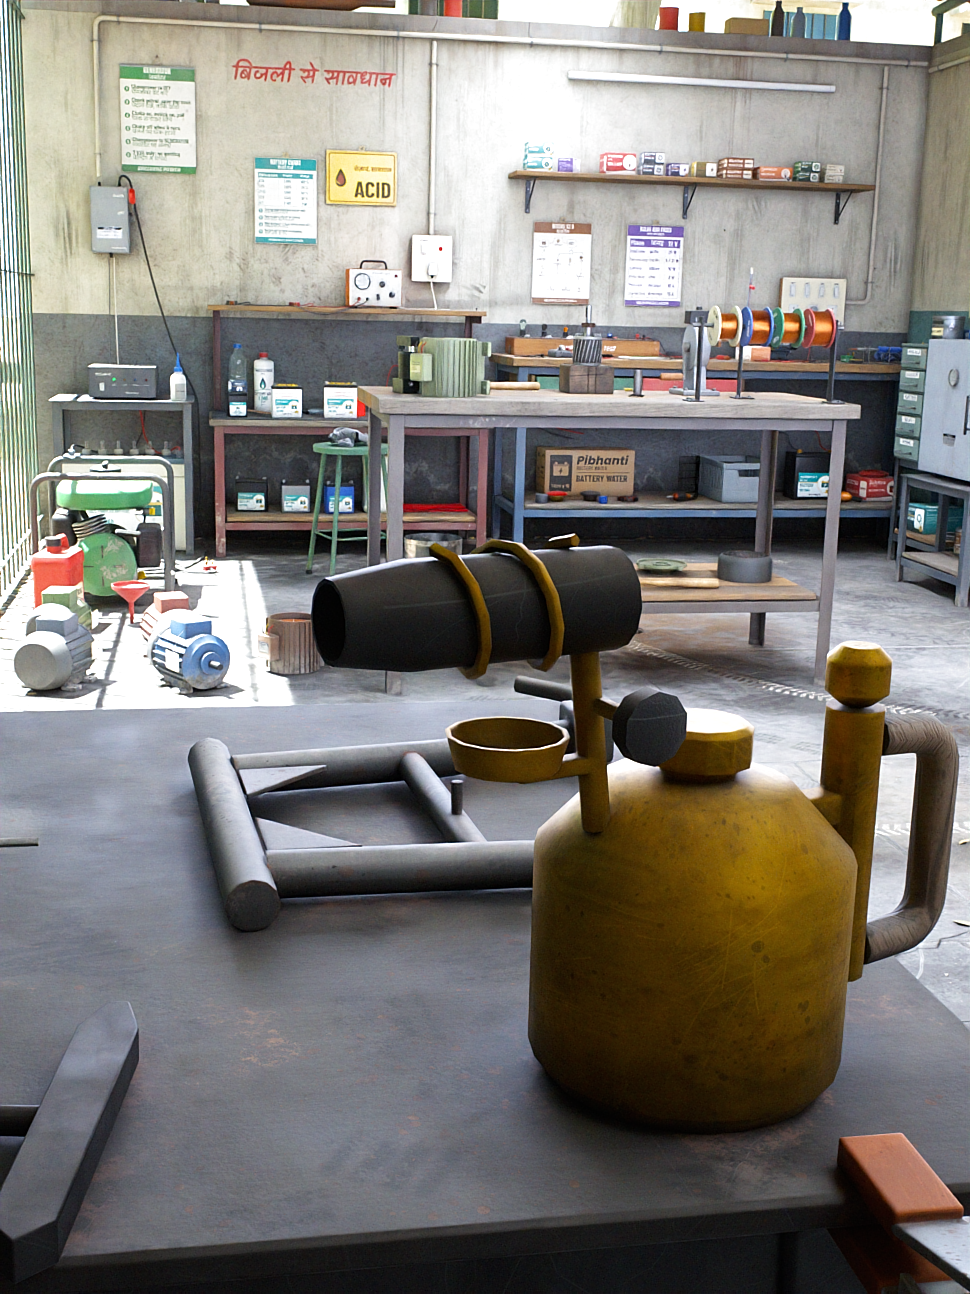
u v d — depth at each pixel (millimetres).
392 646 430
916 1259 449
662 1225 450
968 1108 512
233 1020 563
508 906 677
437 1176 465
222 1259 427
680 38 6410
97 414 6343
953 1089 525
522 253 6498
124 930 641
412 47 6232
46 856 724
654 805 491
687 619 5042
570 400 3881
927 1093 522
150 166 6152
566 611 455
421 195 6371
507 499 6669
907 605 5386
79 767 863
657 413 3906
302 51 6162
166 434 6410
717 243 6634
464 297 6497
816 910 481
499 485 6653
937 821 575
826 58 6516
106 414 6349
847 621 5074
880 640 4786
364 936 641
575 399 3932
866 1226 465
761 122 6549
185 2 6045
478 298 6509
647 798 496
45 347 6247
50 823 770
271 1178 461
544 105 6376
